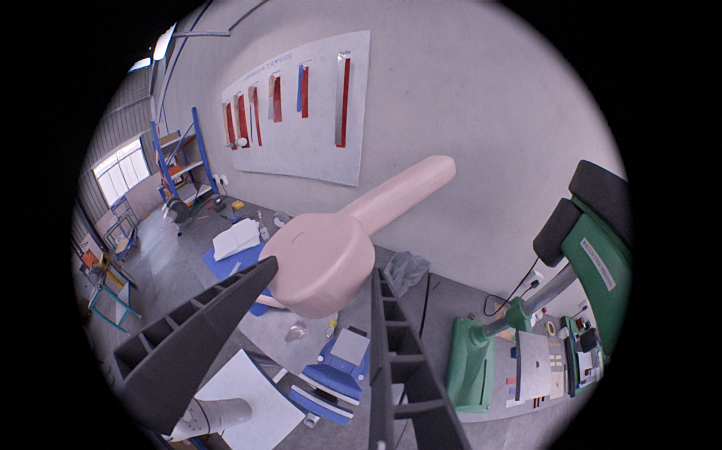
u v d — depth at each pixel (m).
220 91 0.409
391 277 0.535
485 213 0.408
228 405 0.171
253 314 0.420
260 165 0.697
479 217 0.429
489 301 0.538
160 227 1.944
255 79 0.345
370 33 0.164
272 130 0.524
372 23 0.134
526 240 0.355
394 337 0.051
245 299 0.065
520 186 0.281
